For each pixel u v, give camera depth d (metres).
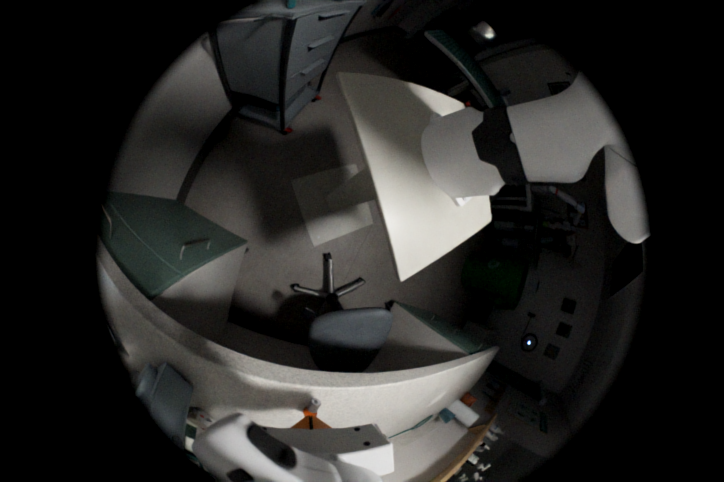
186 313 0.190
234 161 0.625
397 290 1.372
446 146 0.177
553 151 0.065
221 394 0.087
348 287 1.033
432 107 0.205
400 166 0.198
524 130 0.081
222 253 0.391
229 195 0.662
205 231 0.413
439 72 1.166
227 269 0.490
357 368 0.572
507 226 1.780
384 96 0.163
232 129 0.544
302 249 0.951
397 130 0.185
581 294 1.038
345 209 1.021
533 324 1.745
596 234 0.878
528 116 0.068
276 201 0.820
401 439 0.395
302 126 0.772
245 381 0.108
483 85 0.415
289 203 0.860
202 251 0.294
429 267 1.515
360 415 0.214
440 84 1.208
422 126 0.202
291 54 0.183
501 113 0.094
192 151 0.352
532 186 1.095
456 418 0.591
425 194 0.226
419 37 0.849
